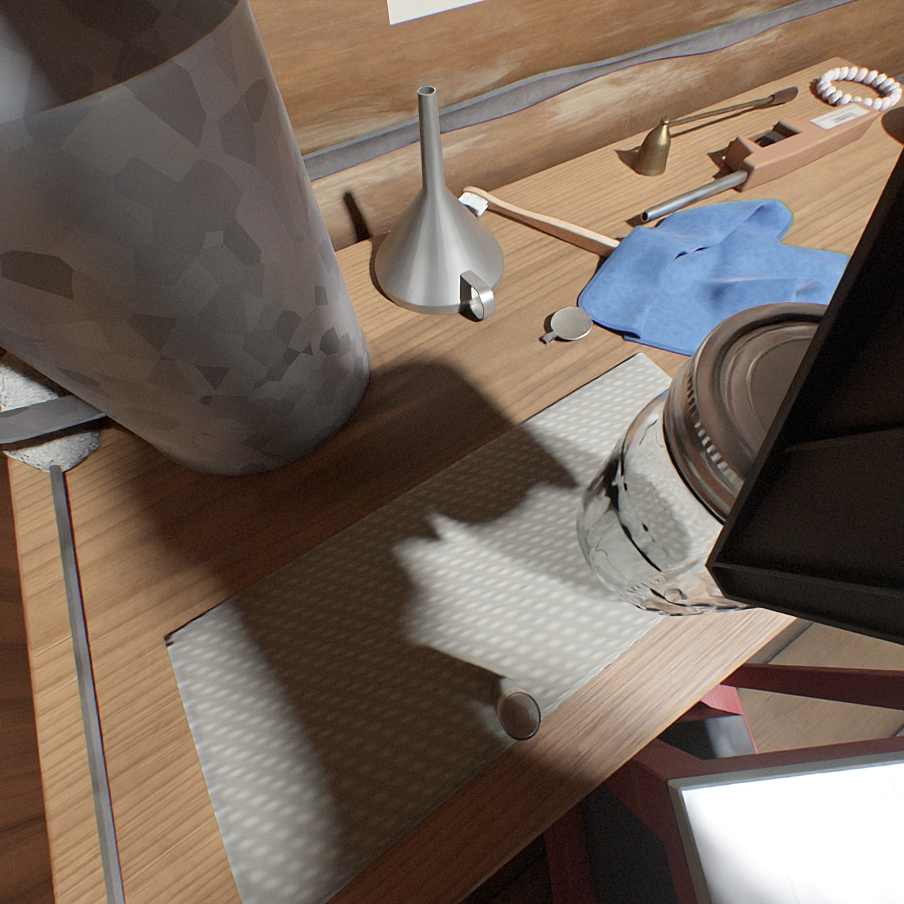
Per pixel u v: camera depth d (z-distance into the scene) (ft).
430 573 0.674
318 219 0.593
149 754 0.577
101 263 0.381
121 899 0.497
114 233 0.368
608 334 0.916
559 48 1.021
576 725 0.586
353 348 0.766
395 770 0.559
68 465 0.725
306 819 0.535
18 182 0.313
